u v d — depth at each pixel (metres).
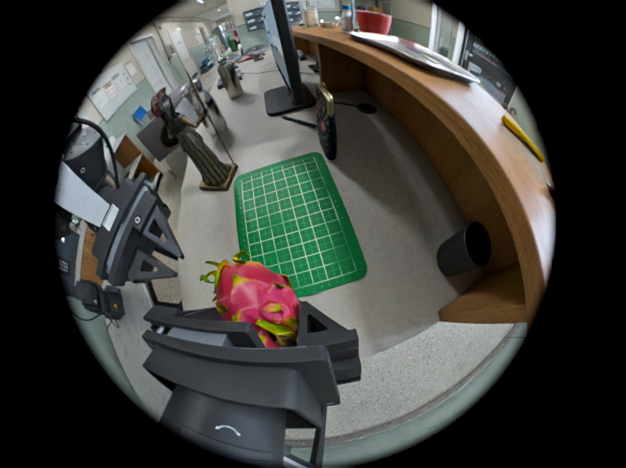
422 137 0.373
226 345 0.063
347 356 0.081
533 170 0.069
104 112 0.729
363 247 0.321
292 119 0.483
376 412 0.563
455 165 0.290
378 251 0.314
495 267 0.204
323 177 0.390
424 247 0.301
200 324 0.071
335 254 0.321
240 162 0.448
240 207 0.387
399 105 0.402
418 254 0.298
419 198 0.344
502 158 0.081
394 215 0.337
